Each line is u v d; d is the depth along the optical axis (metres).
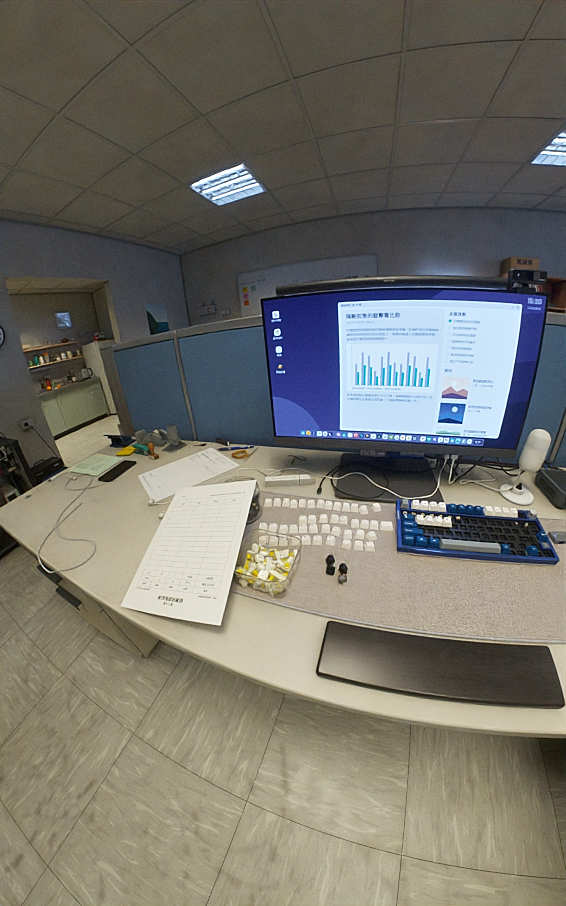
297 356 0.569
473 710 0.194
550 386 0.538
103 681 0.760
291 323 0.540
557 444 0.583
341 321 0.503
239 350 0.852
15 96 0.528
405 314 0.453
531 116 0.729
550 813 0.243
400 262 2.643
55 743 0.526
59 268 1.963
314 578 0.418
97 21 0.364
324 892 0.234
